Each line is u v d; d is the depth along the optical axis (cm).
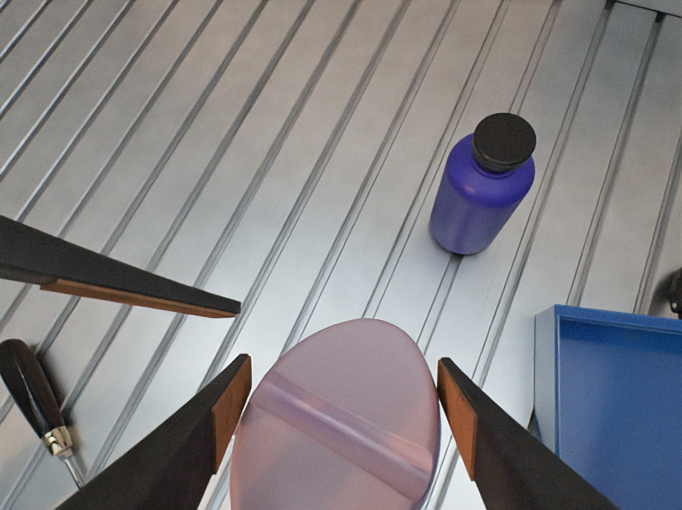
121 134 49.5
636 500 34.2
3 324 44.1
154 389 40.1
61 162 49.6
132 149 48.7
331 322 40.7
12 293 44.3
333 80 49.5
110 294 10.8
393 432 14.4
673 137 44.0
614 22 49.0
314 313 41.1
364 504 13.2
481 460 11.6
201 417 11.6
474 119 46.5
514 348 38.7
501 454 10.2
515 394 37.5
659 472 34.7
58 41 55.4
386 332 16.3
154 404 39.6
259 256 43.4
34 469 39.8
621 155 44.2
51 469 38.6
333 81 49.5
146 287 11.2
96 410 39.9
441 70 48.8
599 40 49.6
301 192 45.4
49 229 46.3
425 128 46.6
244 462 14.1
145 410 39.5
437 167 46.3
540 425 35.2
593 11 49.7
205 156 47.7
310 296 42.2
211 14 55.1
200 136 48.6
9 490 38.3
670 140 43.9
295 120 48.4
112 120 50.2
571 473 9.1
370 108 47.9
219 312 12.7
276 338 40.7
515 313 39.7
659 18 70.6
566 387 37.3
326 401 15.1
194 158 47.7
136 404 40.9
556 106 46.2
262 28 52.8
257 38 52.4
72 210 46.8
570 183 43.3
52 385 40.9
